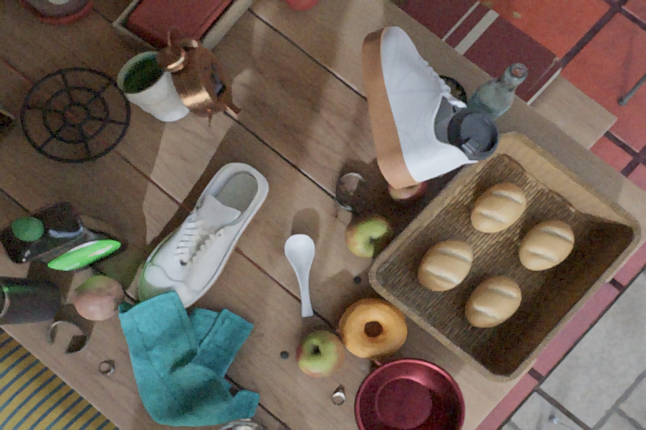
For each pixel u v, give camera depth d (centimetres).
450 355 98.5
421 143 87.8
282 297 99.5
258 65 105.0
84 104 101.9
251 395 96.8
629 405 171.5
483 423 170.5
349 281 100.0
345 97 104.3
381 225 94.7
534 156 96.7
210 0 100.7
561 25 187.1
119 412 96.7
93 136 100.9
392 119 90.5
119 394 97.1
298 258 99.9
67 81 104.3
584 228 100.7
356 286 99.9
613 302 176.0
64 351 98.0
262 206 101.6
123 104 103.8
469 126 89.4
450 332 98.1
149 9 100.4
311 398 97.3
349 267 100.3
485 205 96.8
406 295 98.9
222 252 96.0
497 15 131.1
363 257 97.1
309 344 93.3
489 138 90.5
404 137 89.3
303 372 97.9
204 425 96.6
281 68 105.0
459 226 100.5
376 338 95.8
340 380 97.7
